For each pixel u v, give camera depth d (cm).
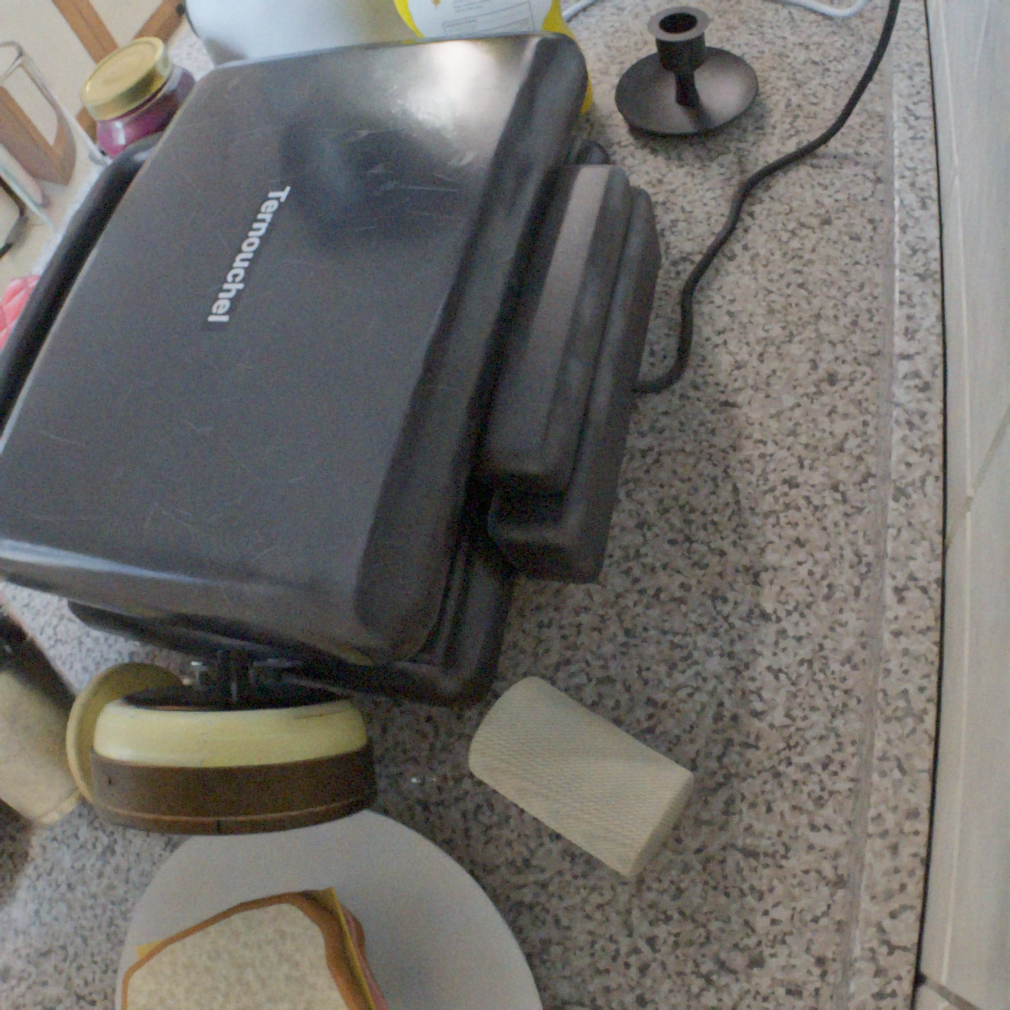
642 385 38.4
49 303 36.8
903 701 27.5
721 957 29.9
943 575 30.3
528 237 33.0
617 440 36.2
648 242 38.9
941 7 38.7
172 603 26.1
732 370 41.5
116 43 199.5
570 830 29.2
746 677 34.8
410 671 31.5
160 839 33.1
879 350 41.3
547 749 29.7
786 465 39.0
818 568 36.7
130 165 40.6
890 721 27.3
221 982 24.6
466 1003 28.9
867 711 30.9
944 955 21.0
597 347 33.2
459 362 29.1
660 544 37.8
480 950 29.5
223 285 31.4
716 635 35.7
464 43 36.8
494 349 30.7
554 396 30.5
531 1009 27.8
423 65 36.4
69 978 30.1
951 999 20.1
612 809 28.5
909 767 26.5
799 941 29.9
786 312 42.8
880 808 26.0
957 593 27.1
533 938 30.7
